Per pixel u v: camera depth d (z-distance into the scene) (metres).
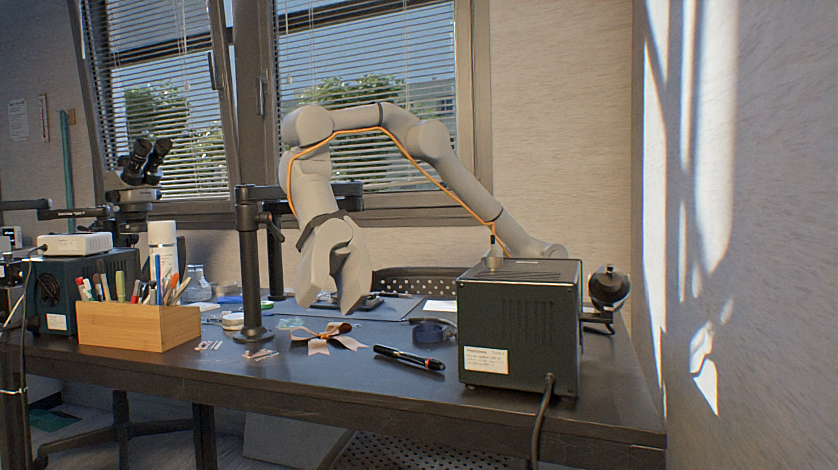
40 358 1.042
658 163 1.100
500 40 1.729
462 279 0.709
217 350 0.963
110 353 0.976
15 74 2.795
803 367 0.435
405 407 0.709
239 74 2.180
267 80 2.089
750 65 0.551
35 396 2.608
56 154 2.708
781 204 0.471
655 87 1.138
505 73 1.731
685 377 0.865
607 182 1.629
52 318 1.095
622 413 0.629
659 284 1.100
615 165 1.616
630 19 1.569
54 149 2.711
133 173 1.442
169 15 2.204
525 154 1.725
